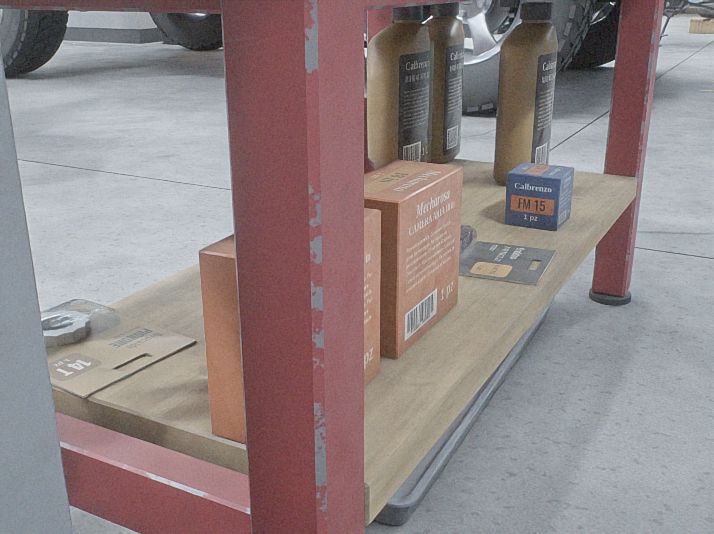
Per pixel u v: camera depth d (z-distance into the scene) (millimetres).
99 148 2353
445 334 660
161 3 382
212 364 498
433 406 551
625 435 886
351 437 435
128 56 4952
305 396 401
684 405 946
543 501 776
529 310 730
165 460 509
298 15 338
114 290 1299
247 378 416
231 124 372
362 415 444
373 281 560
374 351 581
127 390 574
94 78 3923
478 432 893
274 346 400
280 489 429
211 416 512
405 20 1090
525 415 927
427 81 1123
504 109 1077
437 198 636
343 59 363
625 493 788
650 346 1095
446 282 684
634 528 738
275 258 383
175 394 568
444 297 686
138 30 5806
